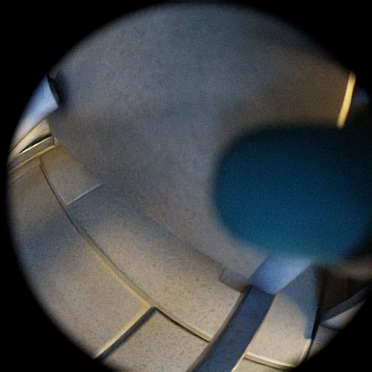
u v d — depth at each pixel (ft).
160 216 0.448
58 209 0.772
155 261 0.721
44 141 0.857
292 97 0.172
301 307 0.619
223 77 0.206
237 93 0.209
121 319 0.485
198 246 0.420
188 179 0.334
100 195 0.935
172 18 0.177
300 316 0.581
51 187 0.883
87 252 0.655
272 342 0.487
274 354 0.438
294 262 0.297
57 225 0.698
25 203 0.707
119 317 0.489
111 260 0.669
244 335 0.291
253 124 0.220
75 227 0.733
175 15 0.171
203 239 0.396
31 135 0.502
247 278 0.397
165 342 0.457
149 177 0.398
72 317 0.409
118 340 0.417
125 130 0.370
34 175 0.905
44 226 0.661
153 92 0.279
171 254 0.765
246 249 0.338
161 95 0.274
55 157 1.127
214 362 0.234
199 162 0.301
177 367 0.380
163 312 0.559
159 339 0.461
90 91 0.382
